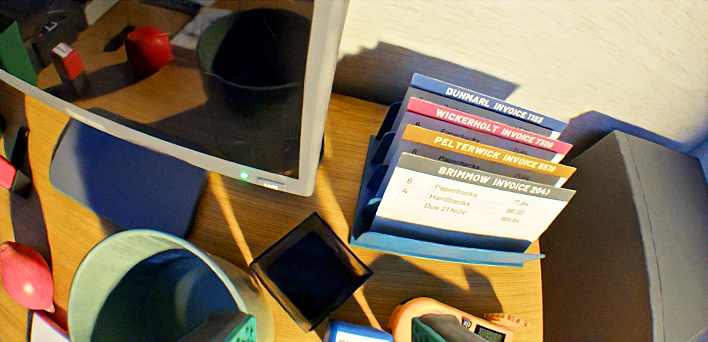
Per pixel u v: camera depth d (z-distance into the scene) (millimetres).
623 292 278
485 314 297
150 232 147
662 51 318
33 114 233
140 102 162
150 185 260
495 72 392
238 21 115
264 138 179
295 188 232
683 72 340
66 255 177
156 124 180
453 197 284
